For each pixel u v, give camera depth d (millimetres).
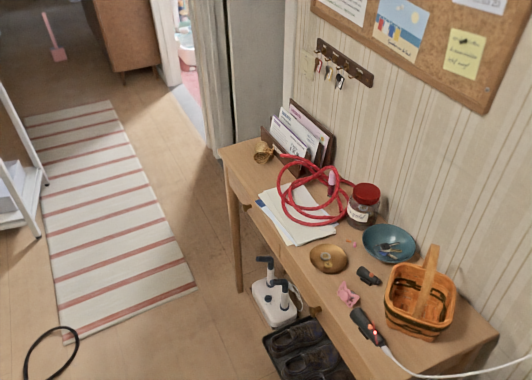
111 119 3135
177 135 2984
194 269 2122
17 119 2295
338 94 1266
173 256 2179
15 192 2075
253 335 1858
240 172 1390
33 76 3627
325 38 1244
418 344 949
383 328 976
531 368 944
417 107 991
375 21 1016
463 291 1046
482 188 897
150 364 1778
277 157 1438
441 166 979
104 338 1868
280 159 1421
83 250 2224
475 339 958
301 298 1988
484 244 940
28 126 3075
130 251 2211
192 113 3186
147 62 3411
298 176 1346
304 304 1965
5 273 2140
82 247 2240
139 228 2328
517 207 840
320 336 1811
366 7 1034
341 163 1369
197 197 2509
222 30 2267
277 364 1760
